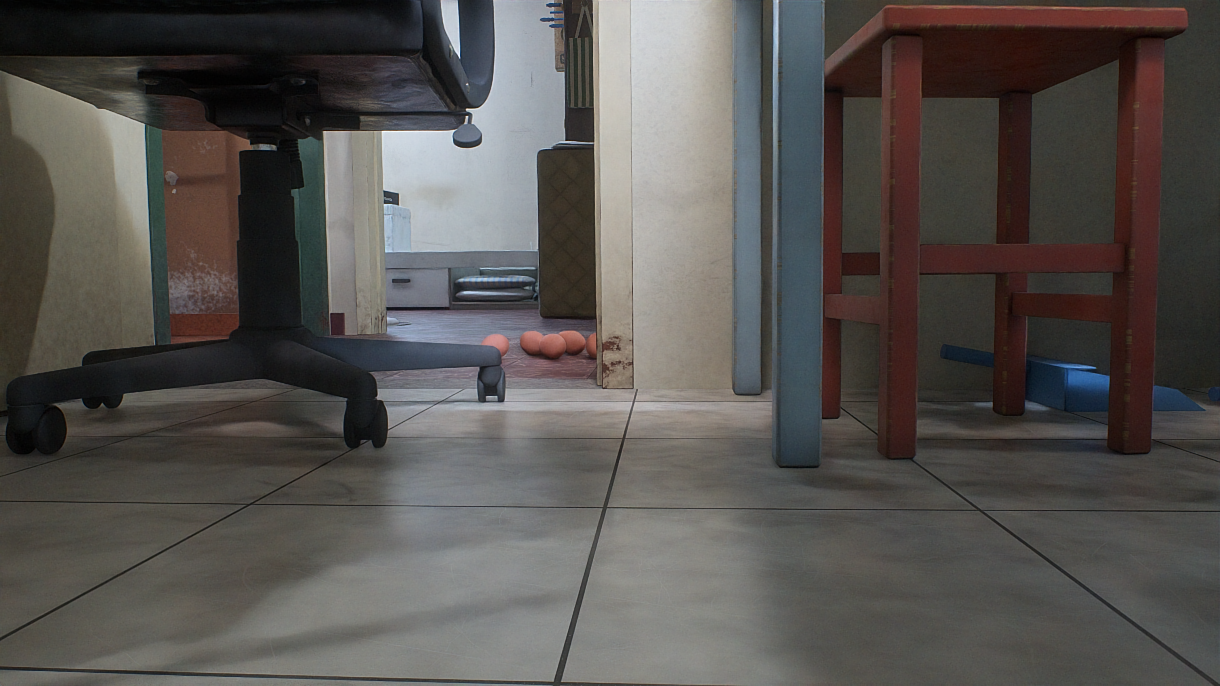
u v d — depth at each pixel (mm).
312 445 956
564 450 916
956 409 1173
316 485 767
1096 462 829
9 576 531
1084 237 1365
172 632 444
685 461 855
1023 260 849
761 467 824
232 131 1110
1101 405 1139
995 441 941
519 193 6366
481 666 403
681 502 697
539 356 2061
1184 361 1368
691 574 527
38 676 394
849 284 1395
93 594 499
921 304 1389
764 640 429
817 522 636
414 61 943
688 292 1413
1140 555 551
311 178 2871
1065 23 812
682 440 967
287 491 745
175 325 3021
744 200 1313
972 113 1362
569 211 4103
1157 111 836
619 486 754
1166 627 438
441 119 1283
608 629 445
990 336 1386
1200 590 488
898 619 453
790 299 806
